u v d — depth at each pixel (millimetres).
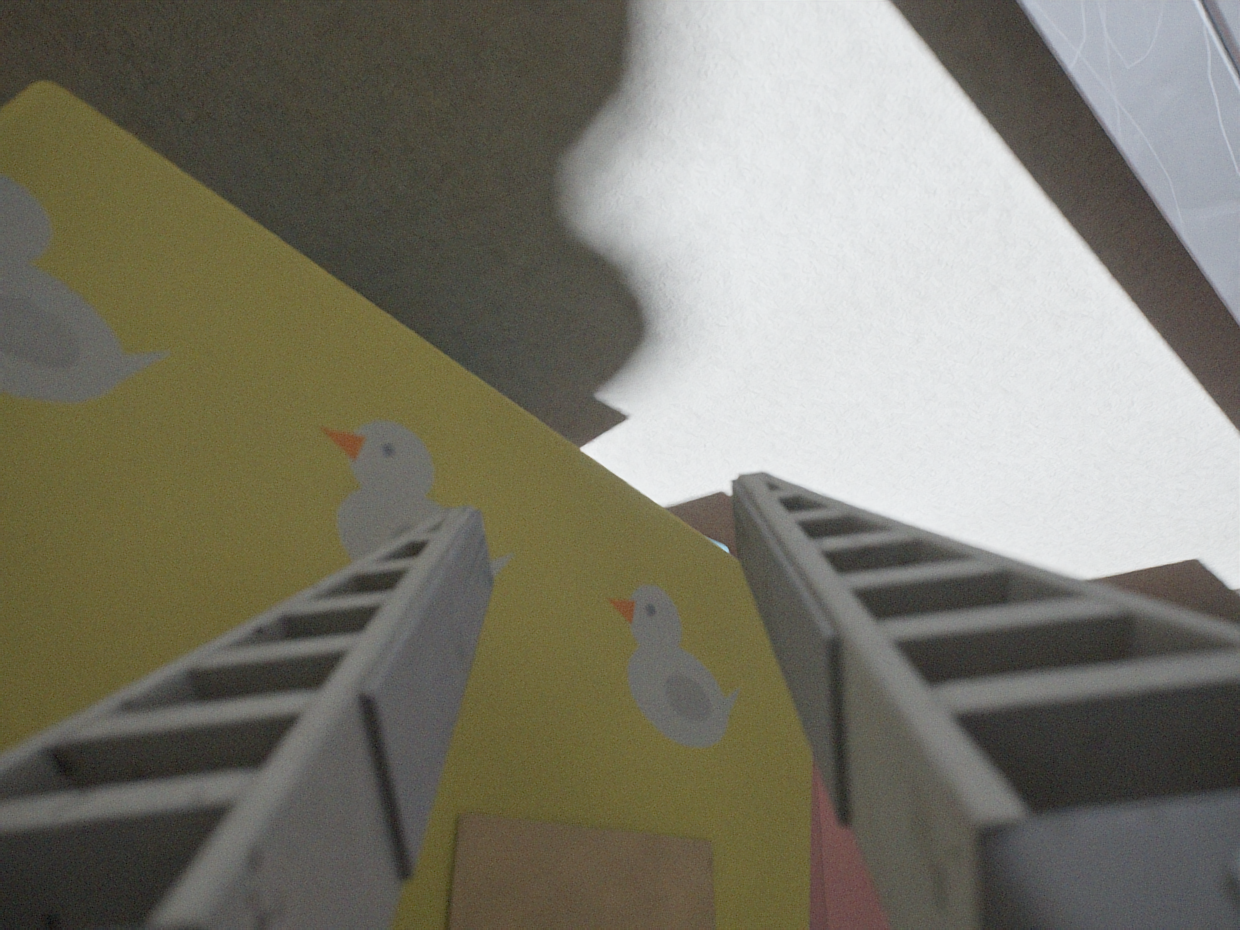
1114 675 51
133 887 50
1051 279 268
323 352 126
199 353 112
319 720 57
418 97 217
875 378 313
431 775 75
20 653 87
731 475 375
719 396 325
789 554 80
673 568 163
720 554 175
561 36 203
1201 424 335
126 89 218
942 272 266
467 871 110
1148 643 59
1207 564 442
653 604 155
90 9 200
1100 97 164
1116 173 233
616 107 219
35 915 51
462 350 304
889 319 286
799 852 157
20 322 99
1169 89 163
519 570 136
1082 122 220
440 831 110
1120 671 52
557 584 141
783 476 375
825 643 63
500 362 310
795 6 195
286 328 123
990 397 322
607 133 225
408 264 268
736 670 165
